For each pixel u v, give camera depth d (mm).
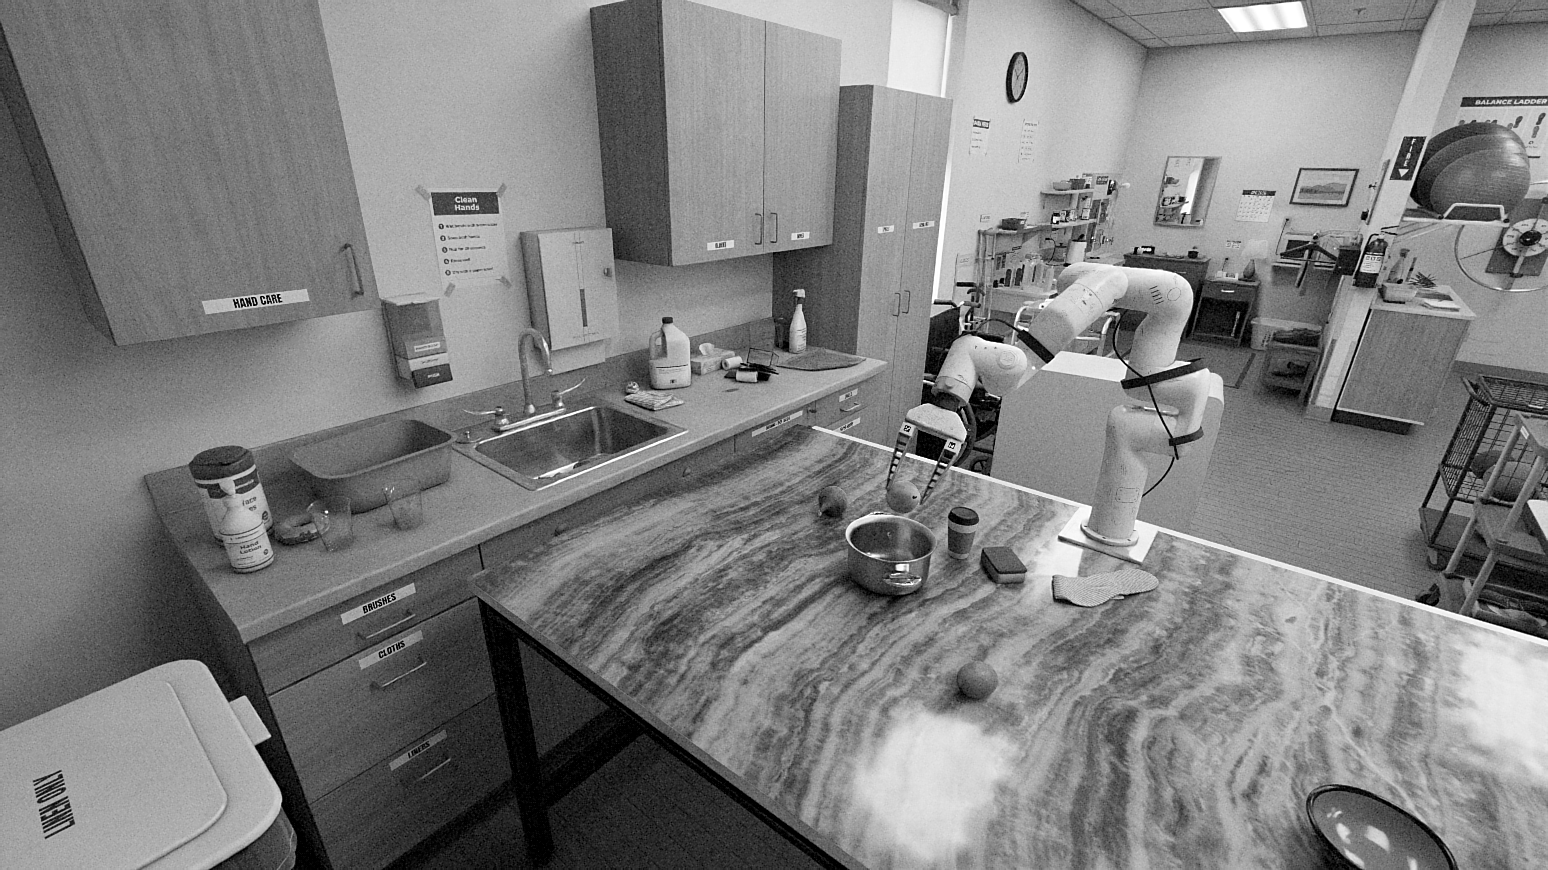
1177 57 6706
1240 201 6723
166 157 1163
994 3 4048
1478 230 5719
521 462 2071
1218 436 4489
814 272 2917
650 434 2138
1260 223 6677
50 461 1377
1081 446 2840
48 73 1030
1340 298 5250
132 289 1173
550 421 2123
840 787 918
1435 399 4387
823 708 1052
